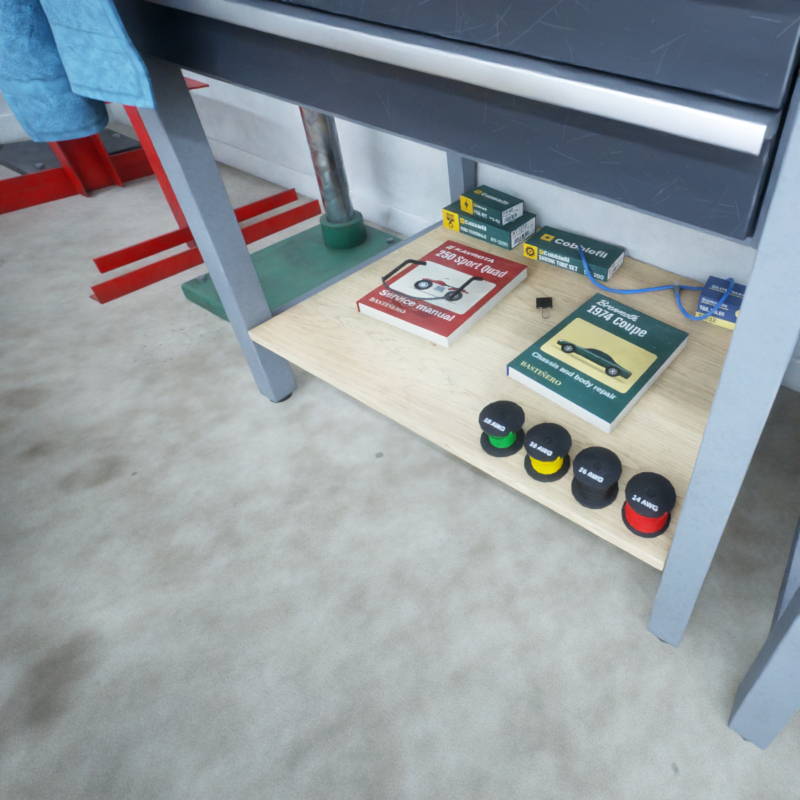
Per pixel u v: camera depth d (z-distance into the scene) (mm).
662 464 792
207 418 1032
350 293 1063
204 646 731
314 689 701
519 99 434
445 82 462
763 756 683
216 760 641
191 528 858
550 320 1046
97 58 551
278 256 1410
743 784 660
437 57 419
